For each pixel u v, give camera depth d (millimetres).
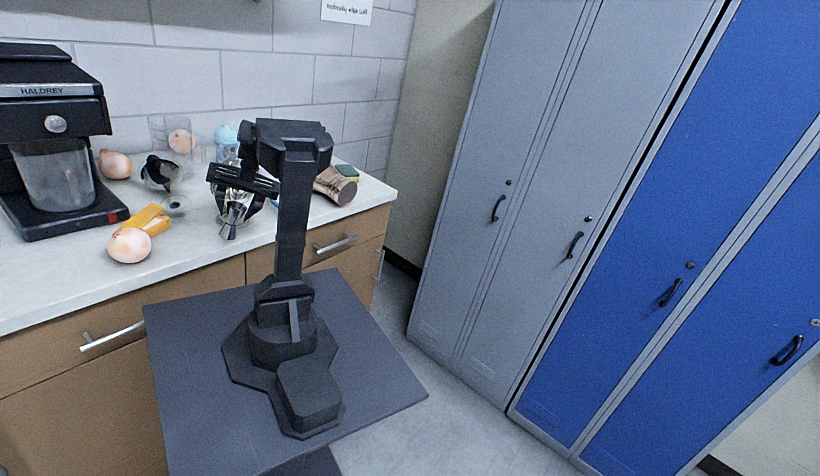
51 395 826
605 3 1086
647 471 1446
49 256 822
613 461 1520
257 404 674
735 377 1174
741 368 1157
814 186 944
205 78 1338
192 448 594
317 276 990
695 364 1231
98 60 1098
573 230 1337
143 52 1169
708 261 1133
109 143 1213
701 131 1043
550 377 1581
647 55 1064
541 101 1271
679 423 1319
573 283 1414
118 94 1171
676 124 1072
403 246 2498
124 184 1109
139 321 902
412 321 1993
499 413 1805
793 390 1468
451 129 2021
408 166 2271
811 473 1515
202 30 1262
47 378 807
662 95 1071
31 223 841
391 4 1805
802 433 1492
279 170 522
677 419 1319
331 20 1600
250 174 851
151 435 1102
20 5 939
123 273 824
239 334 779
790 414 1497
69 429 896
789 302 1041
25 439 828
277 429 644
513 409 1758
